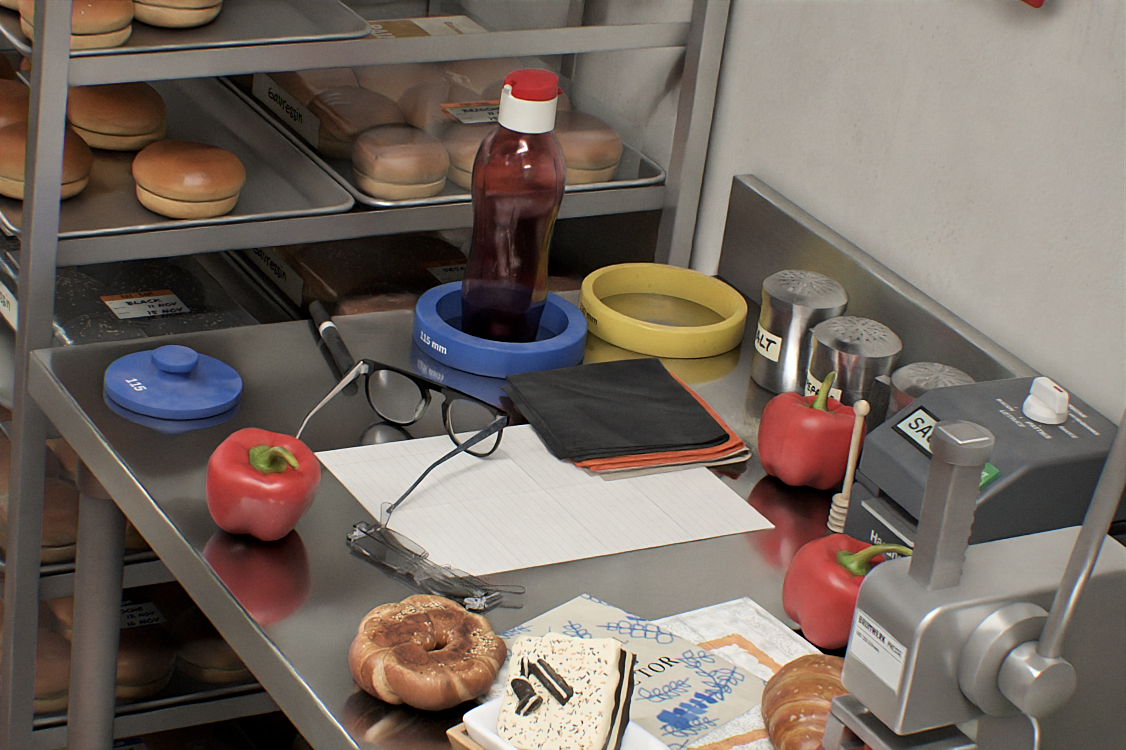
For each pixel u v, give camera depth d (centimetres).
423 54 249.2
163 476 214.3
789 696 187.9
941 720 162.5
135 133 263.3
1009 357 230.0
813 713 186.3
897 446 210.8
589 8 283.9
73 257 240.4
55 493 260.0
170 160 250.5
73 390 225.5
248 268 279.7
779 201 255.6
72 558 259.6
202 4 247.3
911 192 241.1
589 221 288.6
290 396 229.6
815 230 250.3
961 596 159.9
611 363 238.1
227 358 234.6
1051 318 226.7
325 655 193.7
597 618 202.4
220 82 279.1
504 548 210.7
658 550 213.7
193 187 249.5
